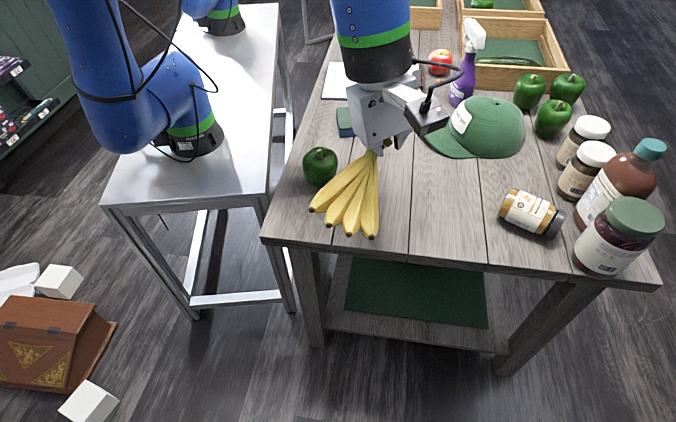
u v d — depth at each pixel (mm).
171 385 1311
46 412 1268
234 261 1640
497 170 921
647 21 3022
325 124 1056
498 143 919
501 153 936
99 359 1377
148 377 1331
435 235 798
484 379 1300
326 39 2958
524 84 1012
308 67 2695
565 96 1023
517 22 1292
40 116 1927
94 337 1356
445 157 956
